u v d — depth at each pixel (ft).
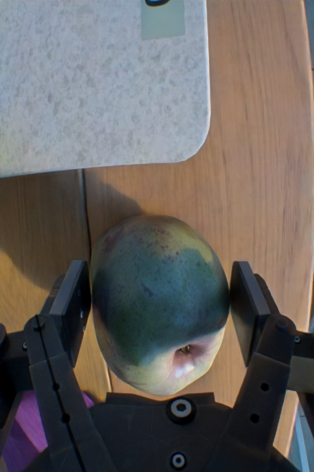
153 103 0.457
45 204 0.619
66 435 0.175
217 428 0.205
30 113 0.515
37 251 0.653
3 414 0.261
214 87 0.481
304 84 0.438
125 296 0.368
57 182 0.599
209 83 0.434
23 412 0.623
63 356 0.237
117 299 0.375
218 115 0.491
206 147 0.509
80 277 0.388
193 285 0.366
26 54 0.489
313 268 0.511
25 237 0.654
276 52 0.438
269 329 0.292
